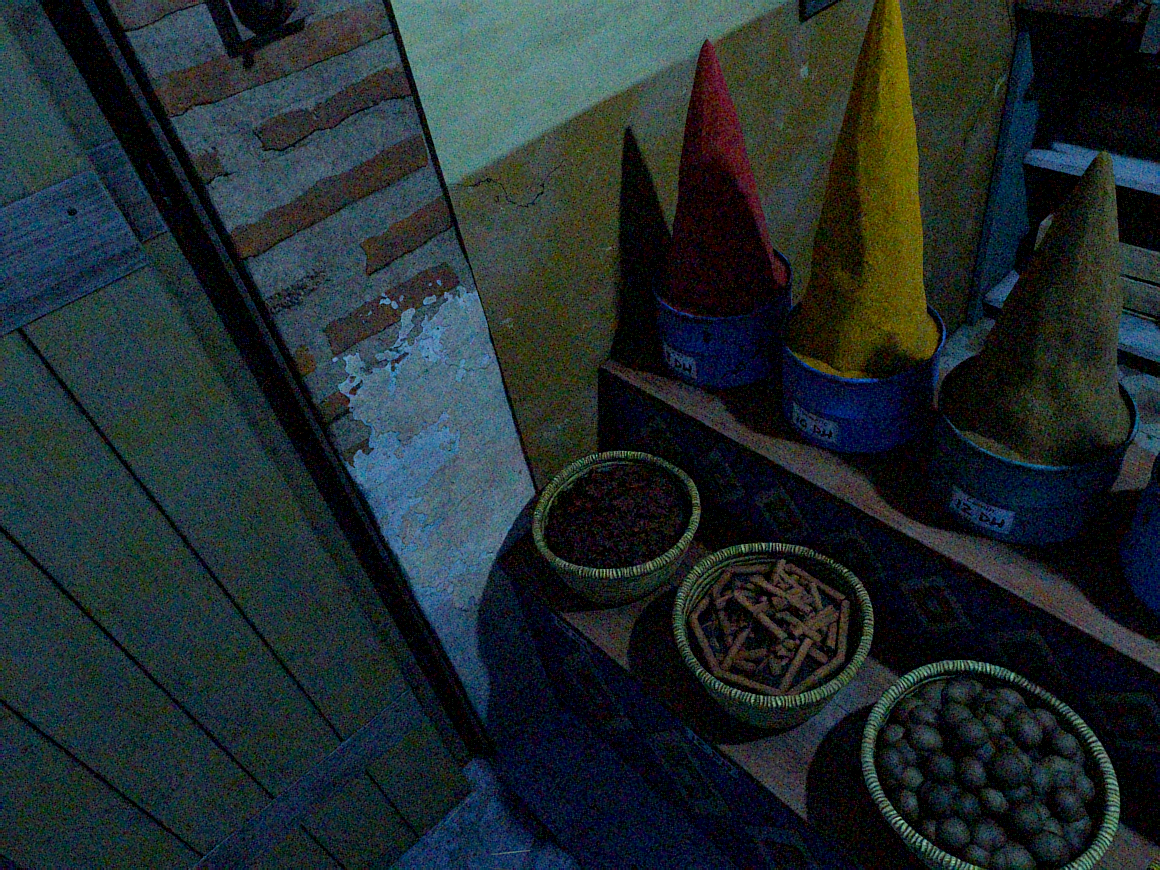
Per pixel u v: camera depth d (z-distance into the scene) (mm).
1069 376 814
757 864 1249
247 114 779
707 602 1077
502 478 1247
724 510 1268
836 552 1108
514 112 971
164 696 965
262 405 938
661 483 1233
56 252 692
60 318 718
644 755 1368
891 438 1043
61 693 875
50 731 886
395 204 926
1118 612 852
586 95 1033
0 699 840
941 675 950
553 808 1486
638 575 1121
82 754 925
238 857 1167
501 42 919
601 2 988
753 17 1177
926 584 1006
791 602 1007
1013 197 2047
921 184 1741
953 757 882
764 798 1054
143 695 945
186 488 868
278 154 814
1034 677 958
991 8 1625
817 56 1315
